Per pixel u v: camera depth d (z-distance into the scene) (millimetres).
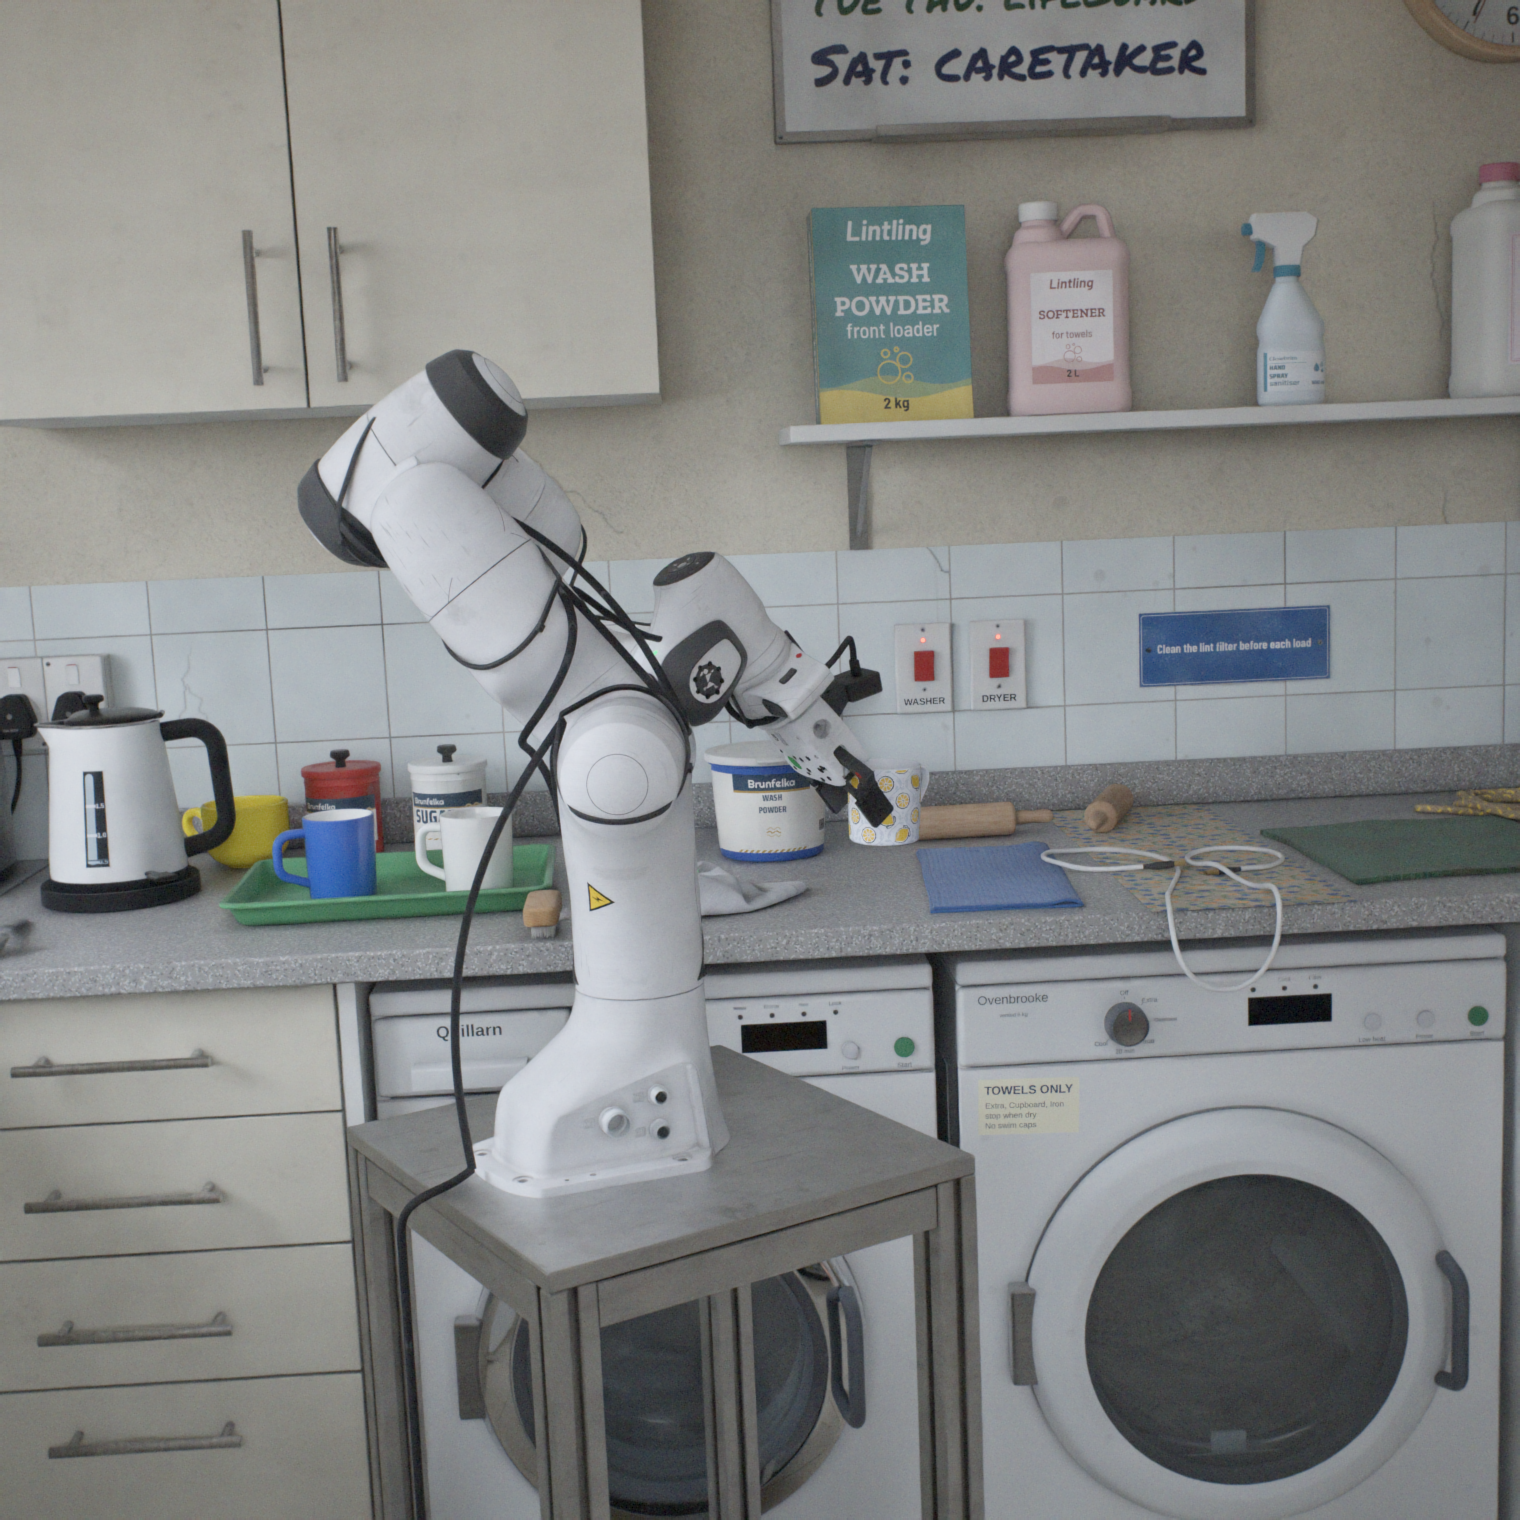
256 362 2163
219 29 2154
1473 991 2114
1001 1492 2177
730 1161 1634
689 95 2488
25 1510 2101
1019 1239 2136
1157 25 2489
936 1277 1624
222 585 2545
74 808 2240
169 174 2173
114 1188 2056
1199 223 2541
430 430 1633
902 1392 2155
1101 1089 2116
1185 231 2542
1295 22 2511
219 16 2152
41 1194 2053
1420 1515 2205
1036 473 2577
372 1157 1713
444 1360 2124
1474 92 2534
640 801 1525
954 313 2402
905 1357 2149
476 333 2213
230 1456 2104
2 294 2183
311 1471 2111
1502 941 2110
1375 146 2538
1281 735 2640
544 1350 1439
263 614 2553
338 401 2216
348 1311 2087
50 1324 2074
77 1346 2078
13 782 2568
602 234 2204
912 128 2442
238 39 2156
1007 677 2600
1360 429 2589
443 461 1642
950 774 2610
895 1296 2138
